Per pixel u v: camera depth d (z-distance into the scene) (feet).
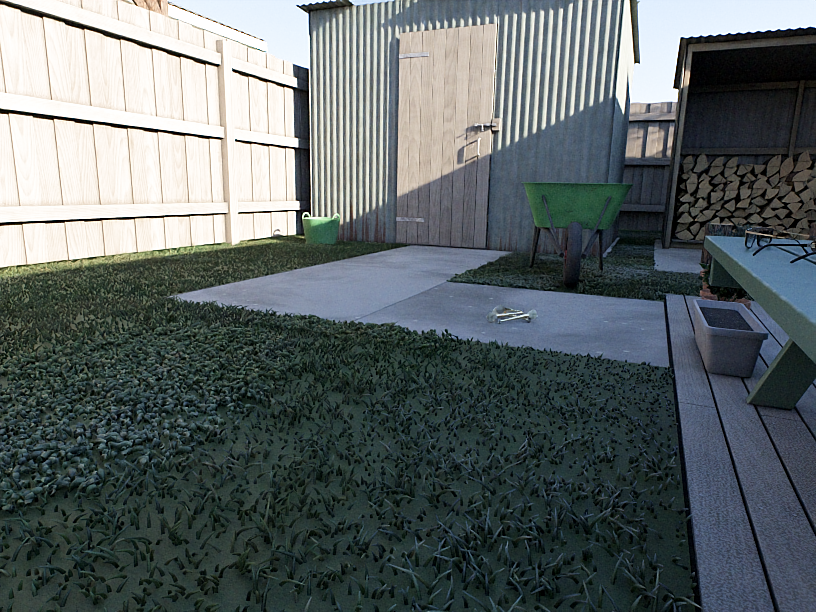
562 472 3.531
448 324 7.345
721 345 5.453
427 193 17.018
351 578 2.532
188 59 14.361
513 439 3.940
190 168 14.796
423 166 16.913
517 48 15.289
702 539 2.876
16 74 10.601
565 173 15.331
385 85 17.080
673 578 2.578
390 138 17.326
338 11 17.240
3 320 6.945
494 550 2.751
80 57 11.763
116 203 12.862
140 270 11.120
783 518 3.082
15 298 8.380
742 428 4.264
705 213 18.001
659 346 6.504
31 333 6.363
